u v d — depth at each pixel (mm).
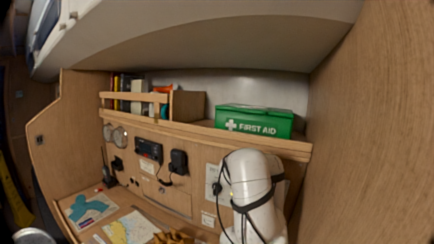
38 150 433
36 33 282
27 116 980
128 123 692
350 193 133
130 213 649
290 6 162
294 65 516
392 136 78
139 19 229
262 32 262
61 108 571
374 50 105
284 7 167
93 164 794
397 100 73
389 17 64
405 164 56
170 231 570
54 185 508
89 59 449
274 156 401
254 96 730
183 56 527
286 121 457
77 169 677
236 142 493
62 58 407
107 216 580
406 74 59
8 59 516
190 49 428
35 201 907
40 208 607
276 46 335
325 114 320
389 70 82
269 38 289
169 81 904
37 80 1012
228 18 217
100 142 847
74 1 179
